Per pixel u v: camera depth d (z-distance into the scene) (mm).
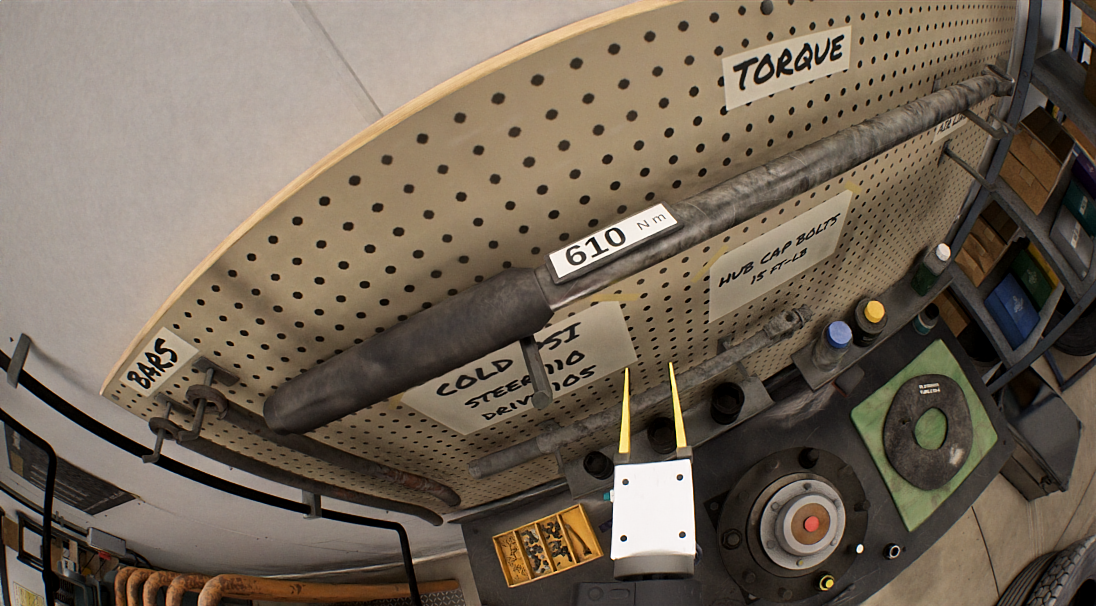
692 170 289
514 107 215
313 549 1136
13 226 98
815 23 202
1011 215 449
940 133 338
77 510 557
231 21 134
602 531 856
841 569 481
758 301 496
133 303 228
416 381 268
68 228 147
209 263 217
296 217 220
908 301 673
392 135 205
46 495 180
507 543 904
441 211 255
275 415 273
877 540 571
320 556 1283
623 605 216
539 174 256
